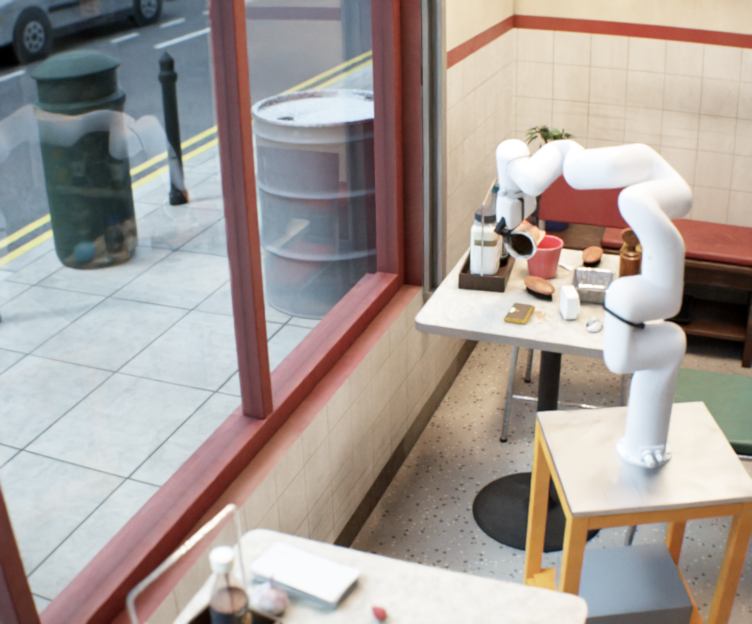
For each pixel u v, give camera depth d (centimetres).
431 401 338.9
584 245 369.7
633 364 191.2
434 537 281.2
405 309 296.4
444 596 152.2
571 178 203.8
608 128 385.3
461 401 351.6
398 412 304.3
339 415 255.6
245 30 192.4
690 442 210.6
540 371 268.4
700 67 360.6
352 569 155.4
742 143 366.7
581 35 373.1
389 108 281.9
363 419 274.0
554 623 145.2
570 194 323.8
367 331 282.0
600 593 220.0
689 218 388.2
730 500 191.2
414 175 294.7
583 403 347.3
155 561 186.5
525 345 234.6
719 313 381.9
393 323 287.4
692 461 203.8
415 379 316.7
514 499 292.3
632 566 228.1
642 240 187.5
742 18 346.0
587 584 223.2
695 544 271.5
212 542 195.9
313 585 152.0
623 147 195.4
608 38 369.6
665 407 198.2
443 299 255.0
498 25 358.5
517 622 145.9
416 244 304.4
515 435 329.9
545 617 146.6
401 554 274.6
